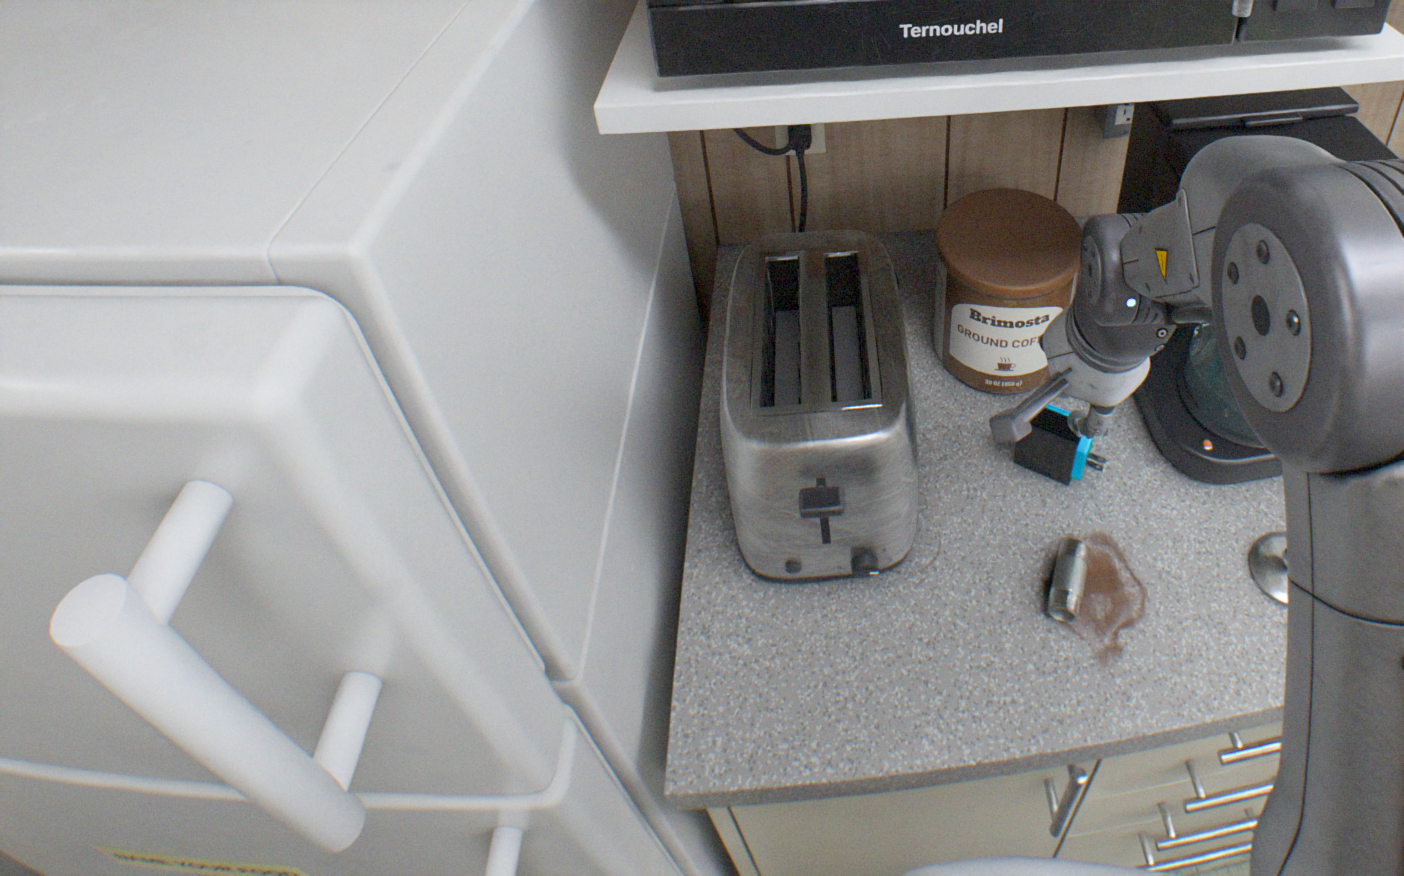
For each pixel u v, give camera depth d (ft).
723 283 3.139
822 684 1.827
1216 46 1.724
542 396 1.402
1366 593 0.610
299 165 1.003
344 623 0.869
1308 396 0.630
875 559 2.003
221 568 0.799
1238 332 0.762
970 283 2.470
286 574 0.811
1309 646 0.675
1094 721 1.739
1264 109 2.330
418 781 1.124
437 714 1.002
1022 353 2.562
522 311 1.349
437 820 1.220
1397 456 0.619
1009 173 3.364
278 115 1.113
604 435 1.758
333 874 1.377
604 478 1.721
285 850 1.292
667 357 2.521
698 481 2.350
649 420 2.201
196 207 0.913
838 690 1.815
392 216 0.947
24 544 0.760
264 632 0.870
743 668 1.858
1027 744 1.697
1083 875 1.058
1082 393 1.682
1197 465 2.292
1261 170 0.749
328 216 0.911
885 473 1.889
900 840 2.290
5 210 0.881
